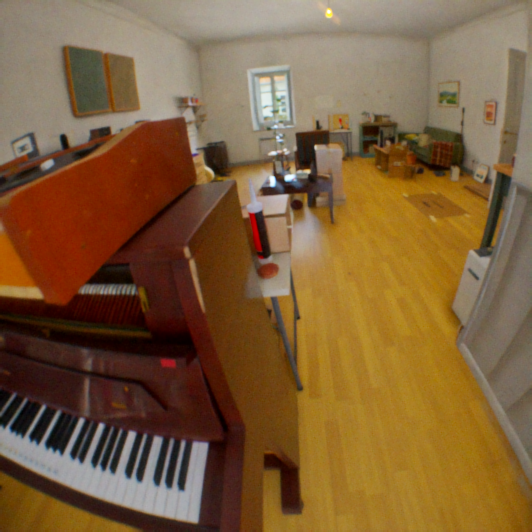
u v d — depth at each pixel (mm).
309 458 772
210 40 4013
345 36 4668
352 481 679
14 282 136
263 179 4478
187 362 279
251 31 3966
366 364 1206
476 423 828
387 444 814
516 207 797
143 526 168
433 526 476
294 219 2860
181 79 3771
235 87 4897
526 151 710
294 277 1911
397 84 5315
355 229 2583
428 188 3683
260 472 332
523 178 745
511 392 776
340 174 3000
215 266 361
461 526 451
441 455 732
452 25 3655
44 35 946
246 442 321
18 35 717
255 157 5718
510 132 2434
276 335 1094
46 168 257
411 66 5133
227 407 328
